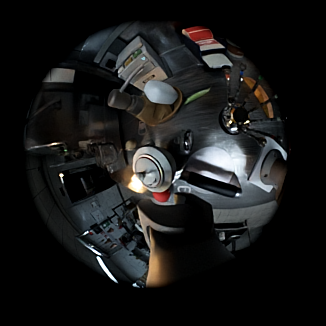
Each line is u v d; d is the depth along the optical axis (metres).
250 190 0.087
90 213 1.494
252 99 0.054
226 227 0.631
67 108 0.122
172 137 0.215
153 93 0.098
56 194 0.693
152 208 0.072
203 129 0.161
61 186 0.934
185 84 0.153
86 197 1.593
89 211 1.497
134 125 0.298
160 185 0.143
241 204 0.101
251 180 0.084
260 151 0.069
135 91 0.263
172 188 0.246
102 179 3.626
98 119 0.251
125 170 0.408
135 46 0.059
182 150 0.203
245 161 0.103
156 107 0.139
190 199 0.078
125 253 1.265
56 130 0.100
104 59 0.099
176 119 0.196
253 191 0.079
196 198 0.076
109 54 0.086
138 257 1.083
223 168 0.142
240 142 0.108
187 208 0.059
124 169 0.413
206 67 0.096
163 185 0.145
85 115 0.197
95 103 0.226
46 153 0.588
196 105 0.156
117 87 0.310
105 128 0.284
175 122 0.200
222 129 0.129
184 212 0.053
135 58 0.084
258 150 0.073
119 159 0.343
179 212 0.055
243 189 0.104
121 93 0.082
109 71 0.175
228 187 0.088
